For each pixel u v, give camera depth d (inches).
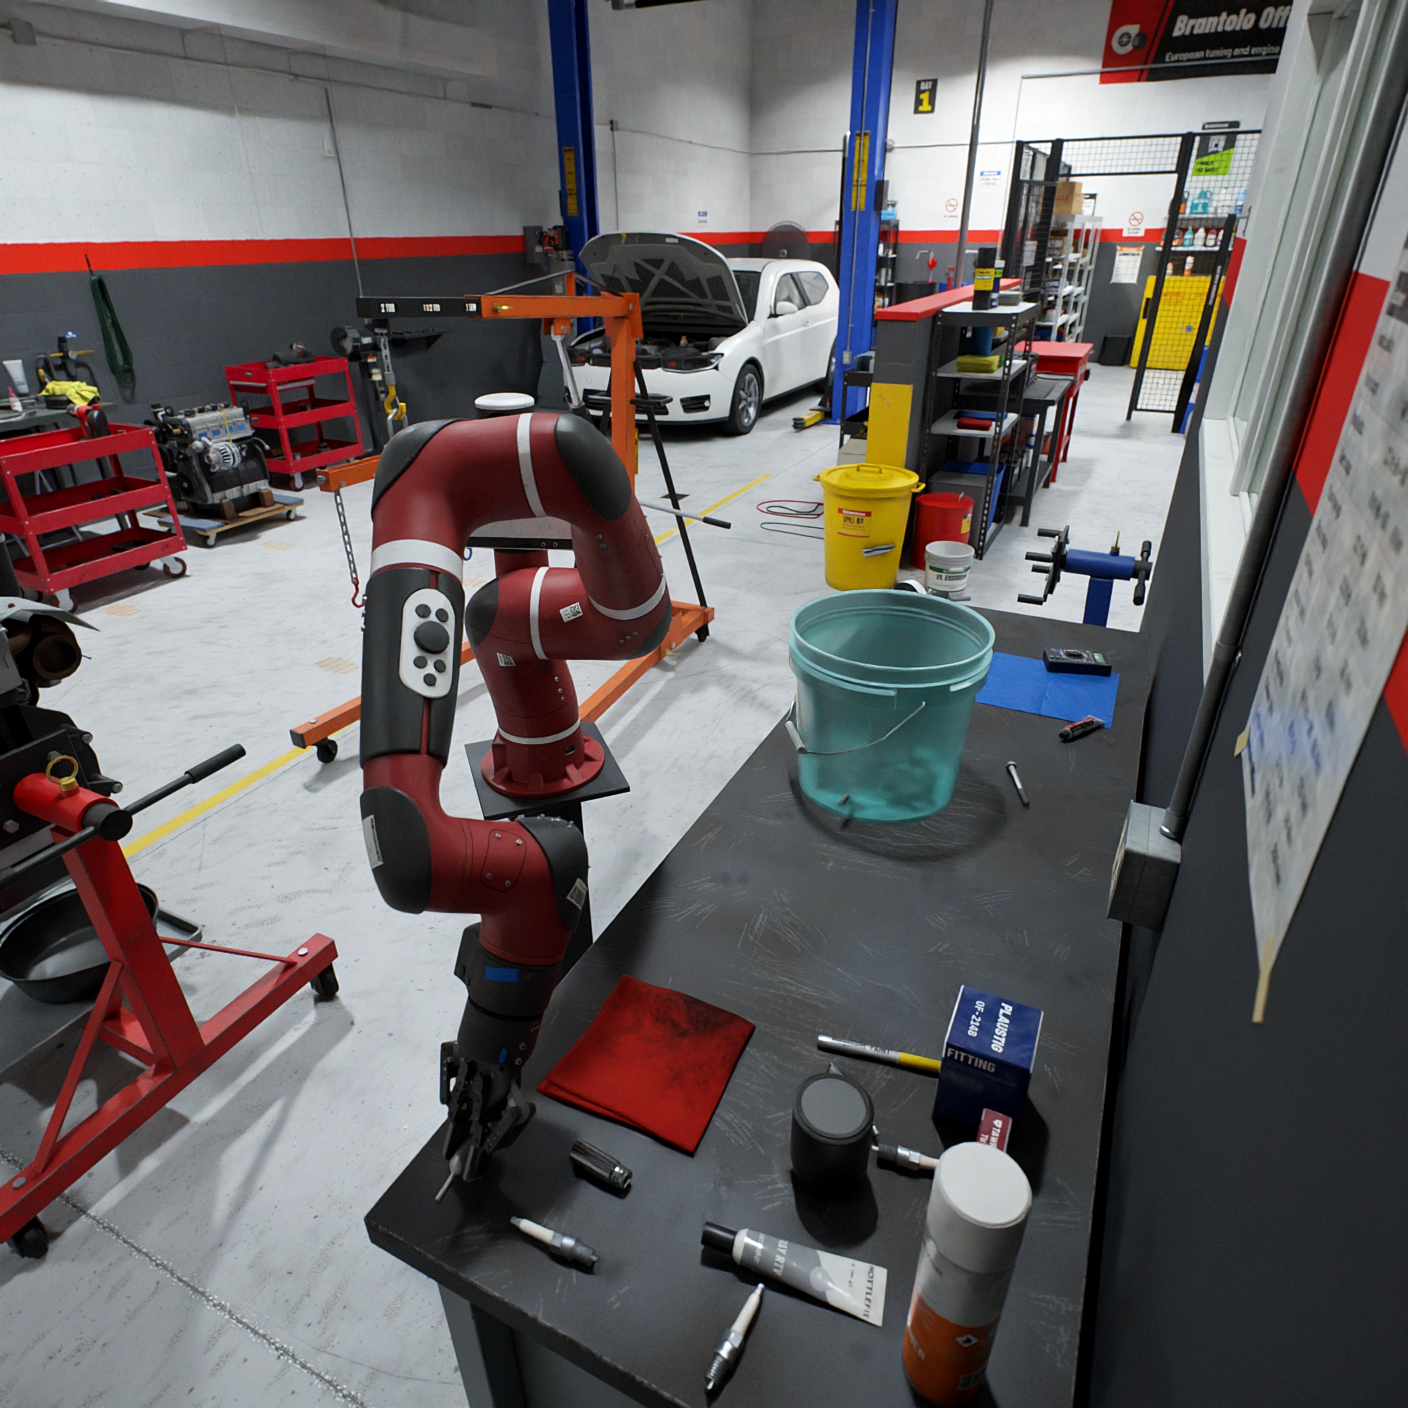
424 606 31.91
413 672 30.90
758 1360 28.59
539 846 31.66
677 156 454.71
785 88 502.90
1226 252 90.18
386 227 299.88
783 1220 32.62
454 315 107.77
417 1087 79.16
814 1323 29.54
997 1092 33.92
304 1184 71.18
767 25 493.59
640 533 39.99
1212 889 28.40
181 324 244.45
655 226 449.46
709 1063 38.27
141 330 235.27
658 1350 28.87
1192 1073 25.18
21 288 208.99
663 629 49.07
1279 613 27.61
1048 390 219.03
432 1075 80.27
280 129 258.83
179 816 116.34
